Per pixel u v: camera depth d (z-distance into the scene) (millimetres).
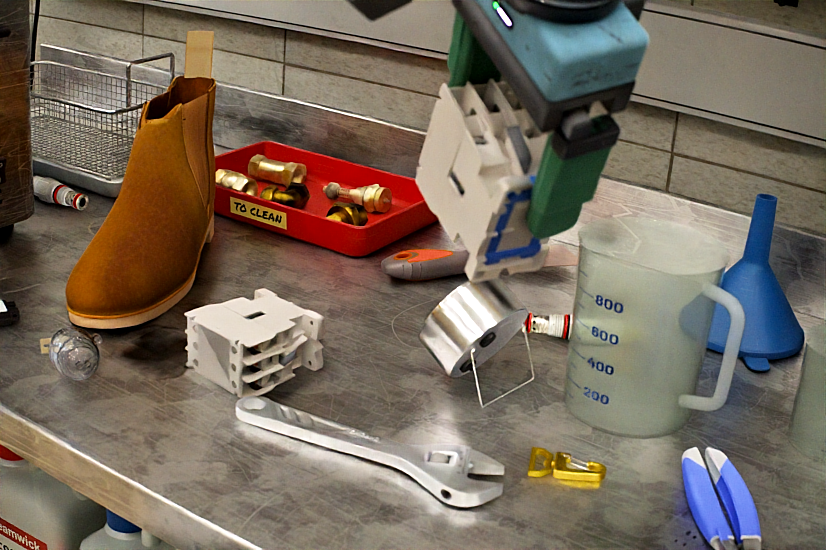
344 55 1294
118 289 903
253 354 832
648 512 729
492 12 520
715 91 1025
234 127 1401
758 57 991
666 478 770
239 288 1019
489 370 906
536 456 788
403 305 1011
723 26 1002
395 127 1264
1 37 972
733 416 859
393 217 1127
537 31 487
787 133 1000
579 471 761
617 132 524
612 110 525
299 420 797
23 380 827
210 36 1095
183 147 1024
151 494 709
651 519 722
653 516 725
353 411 829
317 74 1325
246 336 829
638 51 494
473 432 813
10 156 1060
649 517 724
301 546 671
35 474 1099
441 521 707
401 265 1048
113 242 939
